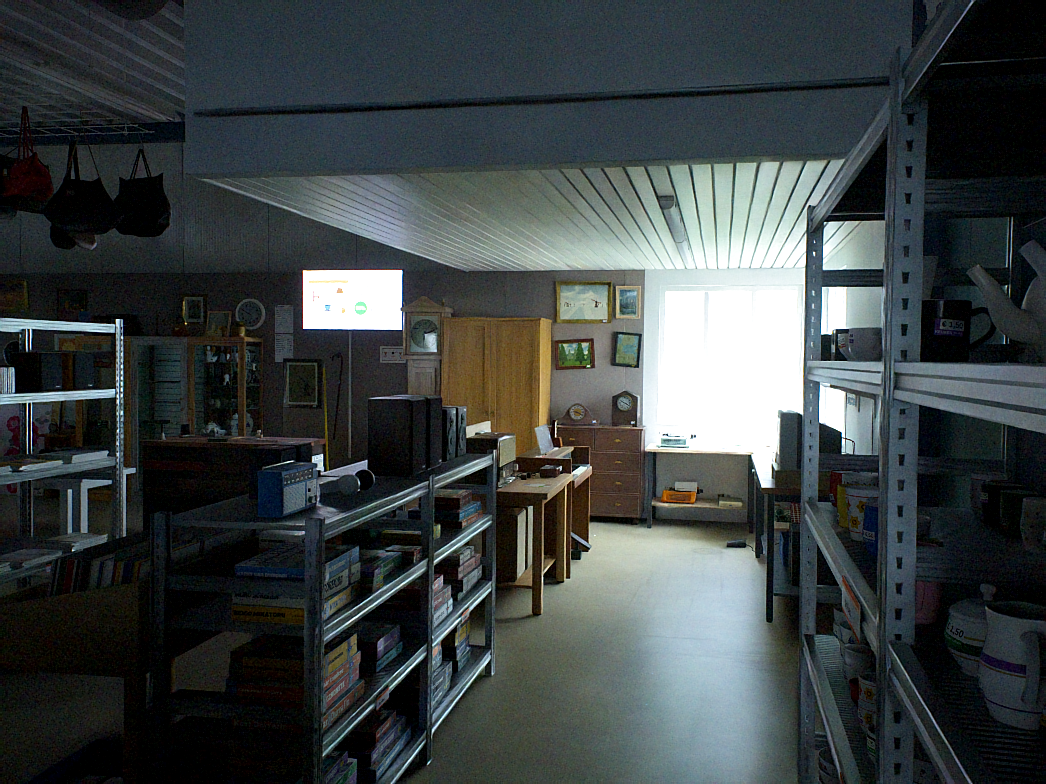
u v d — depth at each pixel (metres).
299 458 3.275
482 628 5.505
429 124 4.336
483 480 5.822
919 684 1.066
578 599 6.185
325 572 2.798
